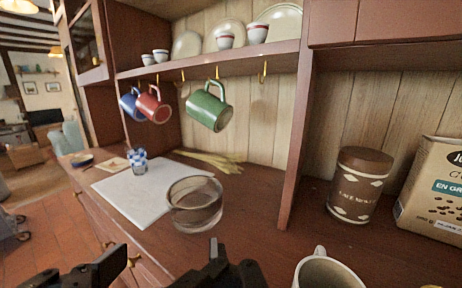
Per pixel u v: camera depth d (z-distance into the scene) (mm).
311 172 539
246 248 296
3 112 3152
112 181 534
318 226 338
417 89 333
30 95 3515
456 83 291
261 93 558
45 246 1118
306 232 325
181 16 638
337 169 348
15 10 1349
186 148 853
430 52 177
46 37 3042
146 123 676
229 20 533
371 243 286
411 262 240
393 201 397
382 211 365
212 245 120
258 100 572
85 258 1056
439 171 249
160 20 640
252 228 342
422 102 334
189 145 855
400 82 348
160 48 667
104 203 422
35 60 3466
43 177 2180
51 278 77
